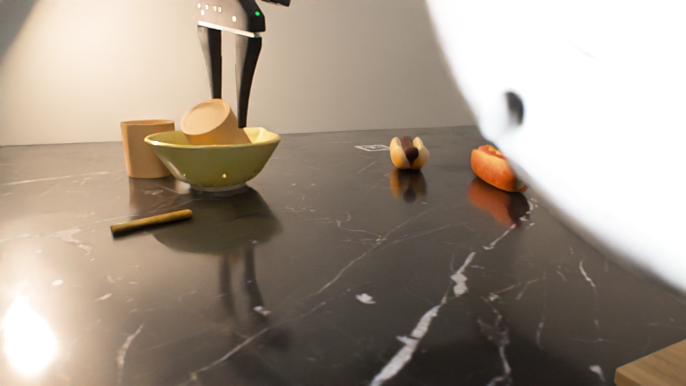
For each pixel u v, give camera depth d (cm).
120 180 69.4
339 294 34.7
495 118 8.3
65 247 42.9
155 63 107.8
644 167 5.7
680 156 5.4
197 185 62.9
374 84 135.3
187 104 113.1
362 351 27.6
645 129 5.7
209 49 63.4
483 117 8.2
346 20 126.7
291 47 121.5
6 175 71.4
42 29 96.6
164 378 24.8
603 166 6.2
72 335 28.7
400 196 63.0
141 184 67.2
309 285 36.0
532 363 26.7
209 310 32.0
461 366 26.3
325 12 123.5
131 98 107.2
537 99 7.0
